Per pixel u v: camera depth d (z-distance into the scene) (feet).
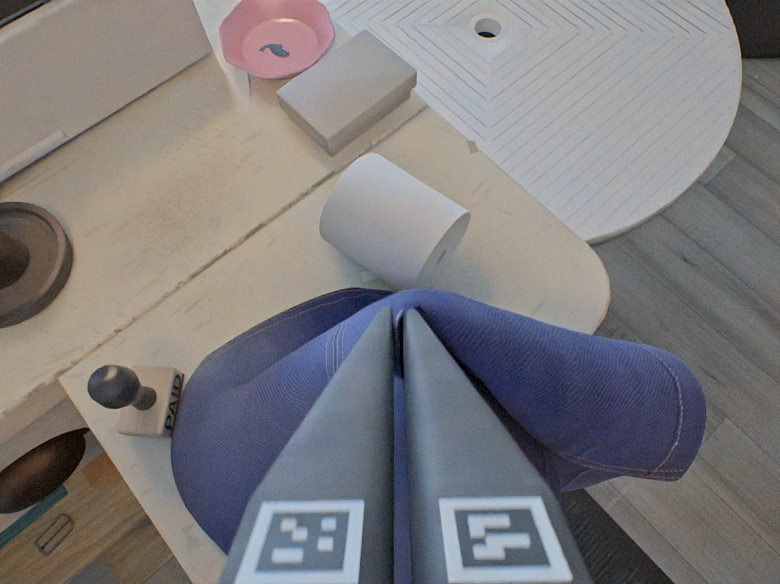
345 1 3.262
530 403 0.681
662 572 4.222
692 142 2.872
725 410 4.682
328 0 3.266
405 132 1.470
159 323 1.273
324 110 1.375
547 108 2.959
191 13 1.417
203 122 1.487
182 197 1.399
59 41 1.240
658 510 4.391
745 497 4.423
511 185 1.407
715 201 5.445
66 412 1.449
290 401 0.914
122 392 0.982
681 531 4.333
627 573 4.209
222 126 1.481
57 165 1.438
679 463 0.831
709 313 5.008
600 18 3.200
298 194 1.401
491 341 0.623
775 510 4.386
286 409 0.919
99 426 1.187
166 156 1.446
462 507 0.235
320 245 1.346
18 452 1.429
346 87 1.402
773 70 6.059
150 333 1.265
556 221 1.367
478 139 2.887
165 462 1.158
